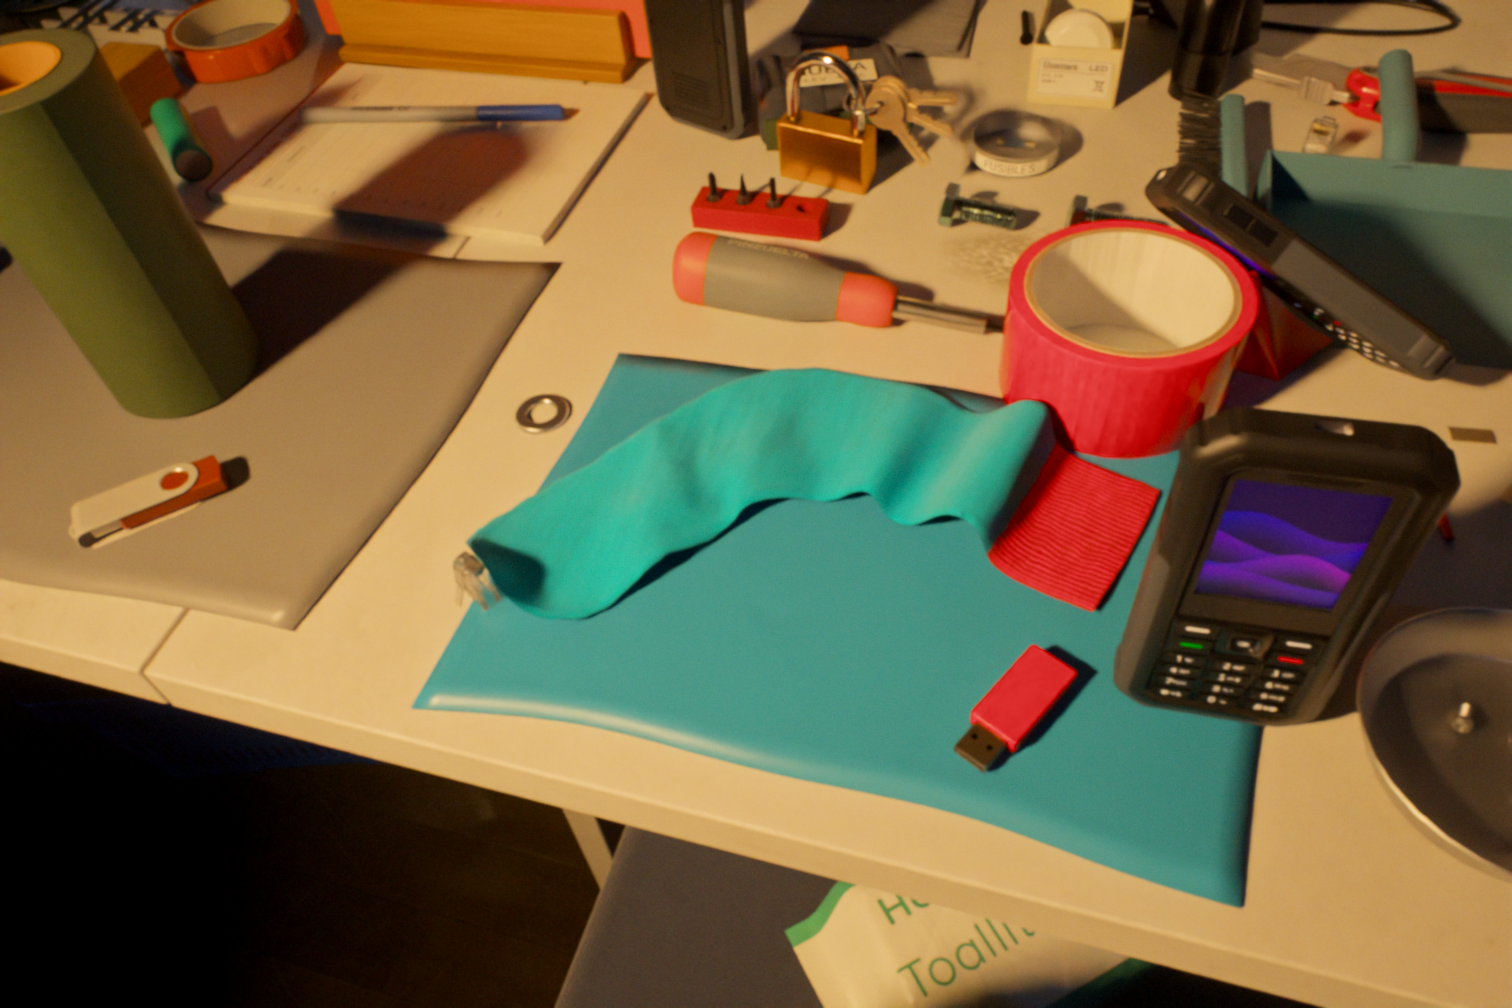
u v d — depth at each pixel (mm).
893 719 368
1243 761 349
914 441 440
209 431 490
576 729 378
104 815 1199
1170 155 573
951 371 480
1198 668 338
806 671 383
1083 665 376
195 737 1139
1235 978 327
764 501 436
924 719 367
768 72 620
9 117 387
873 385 471
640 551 412
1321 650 317
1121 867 330
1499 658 355
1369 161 514
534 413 483
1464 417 438
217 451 481
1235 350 410
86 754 1252
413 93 670
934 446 444
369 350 518
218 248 584
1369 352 441
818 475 440
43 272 435
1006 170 566
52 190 409
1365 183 522
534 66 677
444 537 440
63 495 470
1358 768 346
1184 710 356
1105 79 595
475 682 391
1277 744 353
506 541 426
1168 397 412
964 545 414
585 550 424
